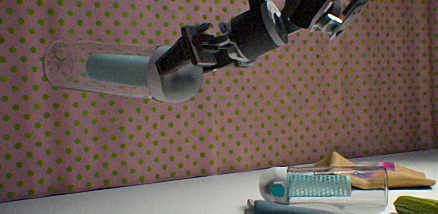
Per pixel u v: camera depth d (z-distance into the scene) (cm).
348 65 158.8
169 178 133.3
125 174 127.6
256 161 144.8
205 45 57.8
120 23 126.1
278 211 76.4
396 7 166.7
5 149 115.7
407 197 87.3
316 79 152.9
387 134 166.1
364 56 160.4
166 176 132.9
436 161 146.2
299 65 150.7
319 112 153.4
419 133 173.1
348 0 158.3
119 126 126.8
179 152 134.1
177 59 61.3
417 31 171.3
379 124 163.9
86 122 123.8
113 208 103.4
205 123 136.8
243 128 142.0
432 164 141.3
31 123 117.7
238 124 141.5
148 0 130.3
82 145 123.2
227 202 104.2
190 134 135.8
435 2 175.0
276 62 147.2
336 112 156.9
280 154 148.5
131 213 98.5
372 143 162.5
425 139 173.3
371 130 162.2
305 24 58.4
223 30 61.9
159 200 109.0
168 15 132.3
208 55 59.5
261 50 61.5
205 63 58.3
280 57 147.6
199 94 136.4
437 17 175.3
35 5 118.6
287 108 148.6
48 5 119.6
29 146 117.6
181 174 134.4
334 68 156.2
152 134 130.8
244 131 142.2
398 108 167.9
